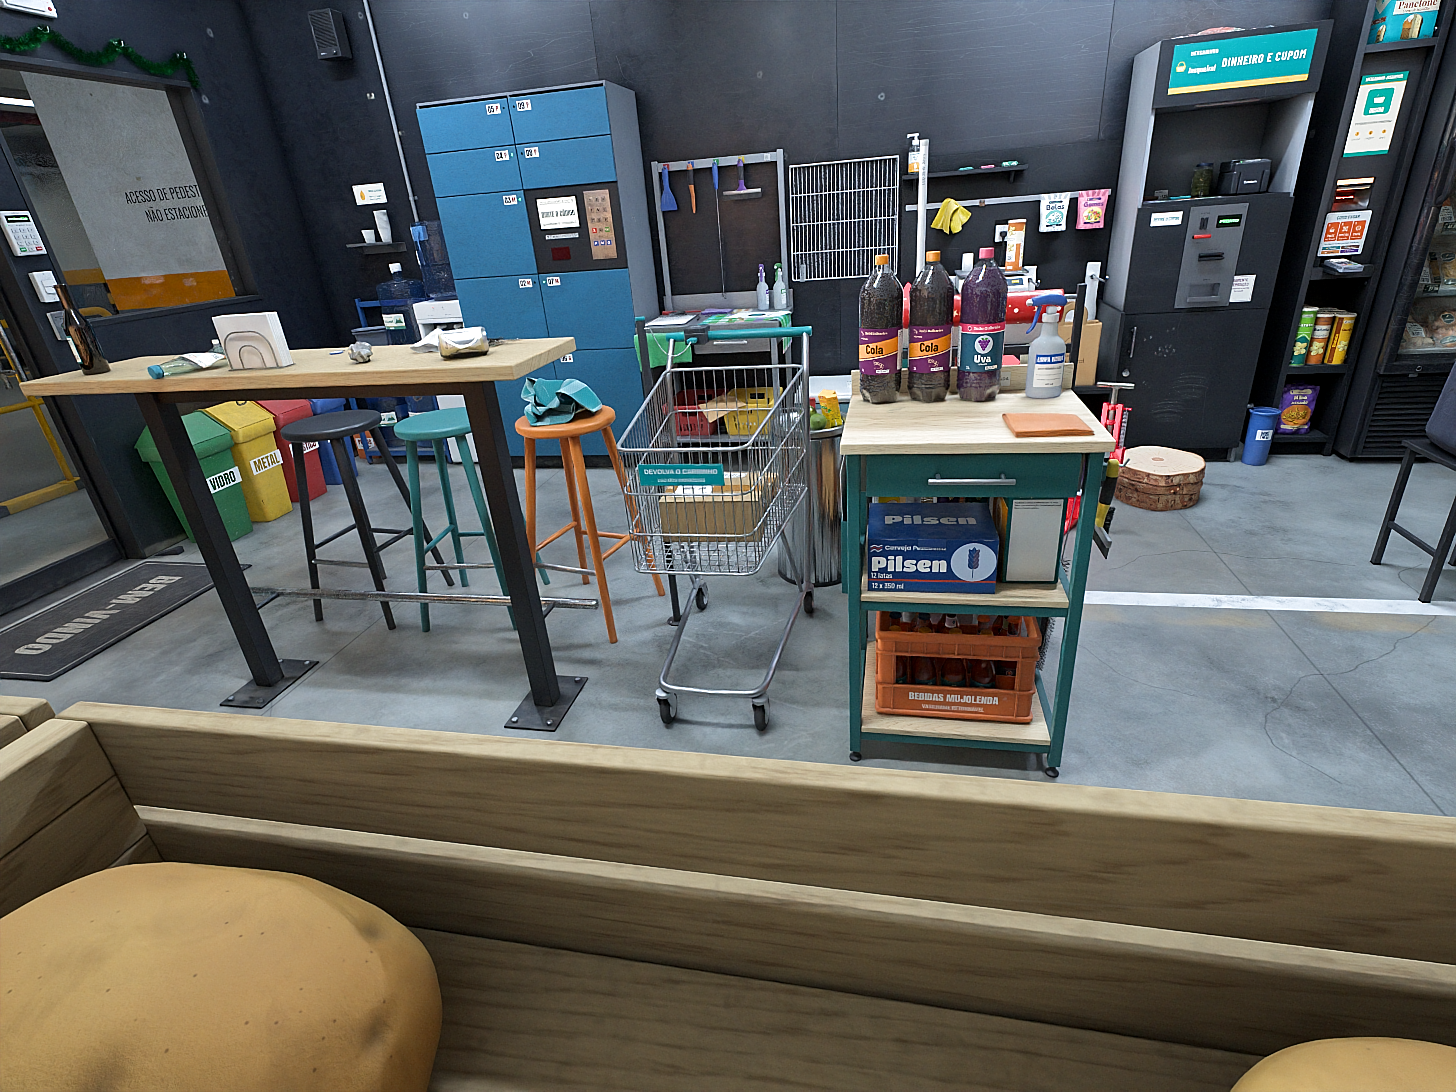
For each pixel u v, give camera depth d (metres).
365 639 2.664
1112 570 2.707
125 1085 0.109
